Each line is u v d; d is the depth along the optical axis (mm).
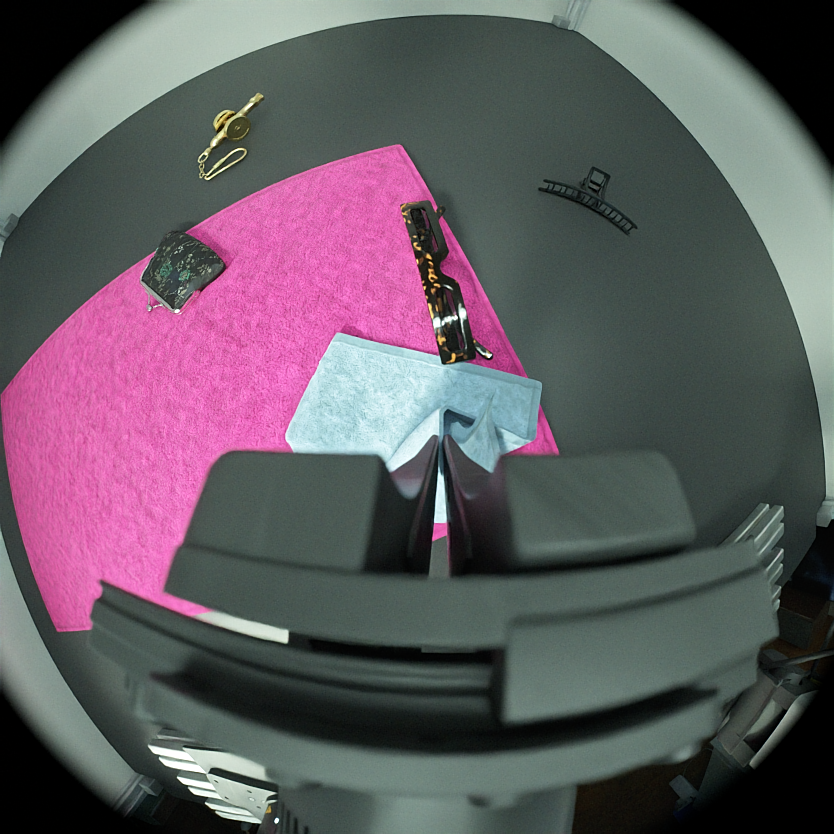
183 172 264
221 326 247
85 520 230
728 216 280
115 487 235
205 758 174
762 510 236
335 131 269
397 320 250
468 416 168
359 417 238
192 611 229
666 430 254
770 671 95
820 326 226
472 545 51
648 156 281
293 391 245
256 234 254
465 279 254
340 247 254
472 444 161
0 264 253
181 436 240
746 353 264
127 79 203
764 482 253
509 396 246
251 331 247
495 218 264
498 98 279
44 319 248
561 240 264
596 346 257
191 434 240
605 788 939
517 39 299
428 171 266
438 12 297
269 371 245
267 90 276
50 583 220
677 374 258
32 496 228
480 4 278
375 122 271
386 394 242
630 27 213
